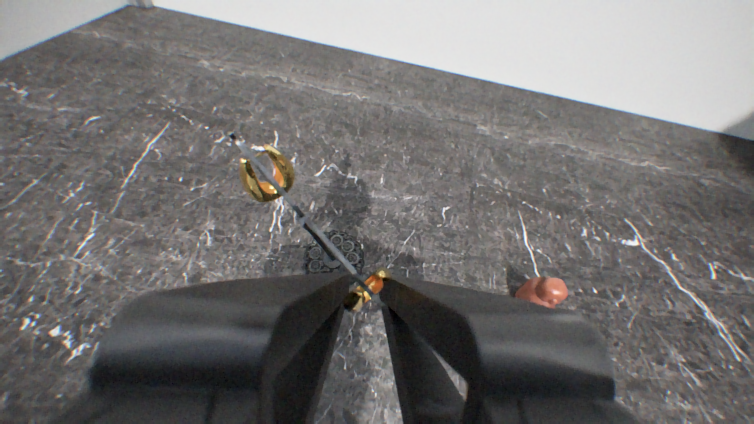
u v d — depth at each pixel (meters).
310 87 0.437
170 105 0.380
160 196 0.294
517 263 0.289
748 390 0.238
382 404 0.208
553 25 0.417
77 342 0.212
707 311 0.278
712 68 0.410
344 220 0.299
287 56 0.484
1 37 0.397
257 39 0.509
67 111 0.354
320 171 0.337
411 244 0.290
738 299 0.289
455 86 0.480
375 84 0.459
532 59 0.458
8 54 0.407
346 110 0.411
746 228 0.350
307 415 0.061
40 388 0.194
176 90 0.400
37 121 0.340
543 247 0.303
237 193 0.306
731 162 0.428
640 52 0.416
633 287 0.285
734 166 0.423
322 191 0.319
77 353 0.208
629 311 0.270
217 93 0.405
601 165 0.394
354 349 0.227
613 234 0.323
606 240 0.317
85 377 0.200
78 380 0.199
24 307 0.222
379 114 0.413
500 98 0.471
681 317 0.271
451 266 0.279
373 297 0.068
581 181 0.371
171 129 0.354
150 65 0.430
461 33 0.454
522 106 0.463
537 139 0.415
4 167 0.297
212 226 0.280
